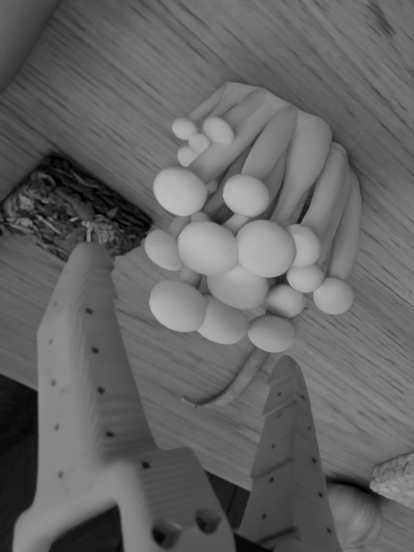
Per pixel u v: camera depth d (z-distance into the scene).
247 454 0.463
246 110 0.212
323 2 0.198
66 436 0.129
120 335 0.146
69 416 0.130
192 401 0.412
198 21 0.209
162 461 0.125
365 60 0.211
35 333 0.374
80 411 0.129
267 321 0.211
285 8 0.201
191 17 0.208
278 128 0.214
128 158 0.259
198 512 0.125
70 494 0.125
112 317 0.147
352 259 0.226
